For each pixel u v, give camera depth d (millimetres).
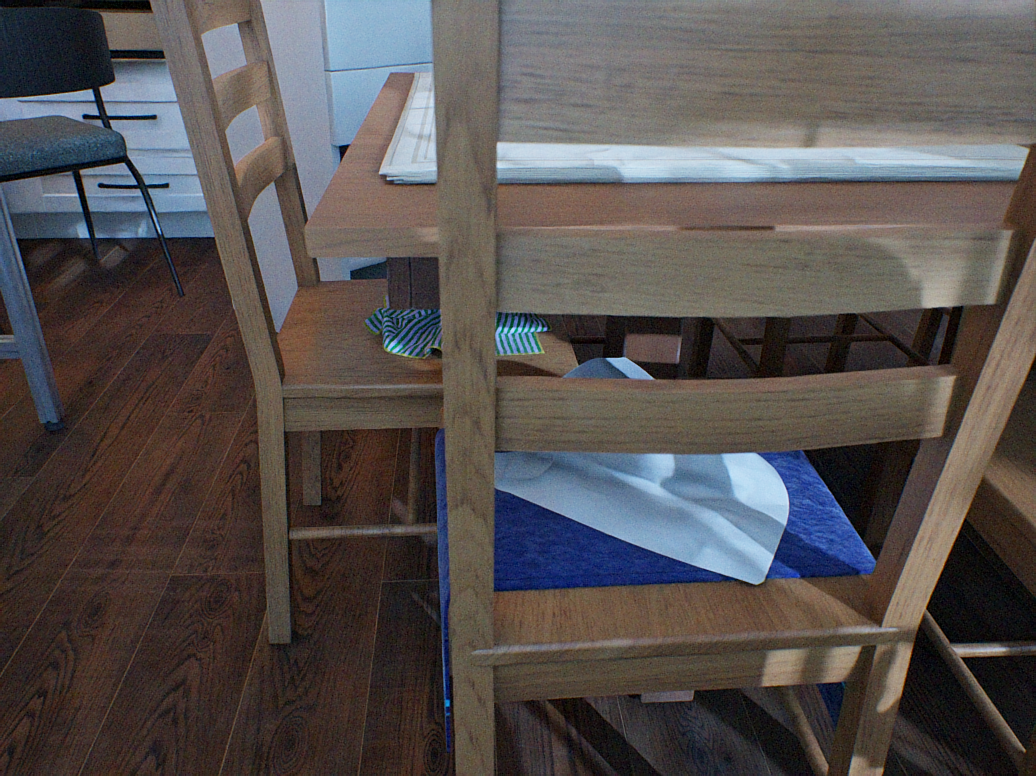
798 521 841
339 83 1801
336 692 1216
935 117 461
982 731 1174
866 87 446
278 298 2285
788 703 953
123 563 1462
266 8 1869
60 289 2621
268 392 1094
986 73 455
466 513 602
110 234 3089
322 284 1426
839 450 1840
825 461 1799
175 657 1271
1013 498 891
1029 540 855
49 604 1368
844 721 788
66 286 2645
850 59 438
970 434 601
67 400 1983
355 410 1127
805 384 571
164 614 1352
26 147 2233
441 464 929
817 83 442
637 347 1247
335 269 2026
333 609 1369
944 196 816
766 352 1626
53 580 1420
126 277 2726
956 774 1111
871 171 858
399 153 891
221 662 1263
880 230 518
